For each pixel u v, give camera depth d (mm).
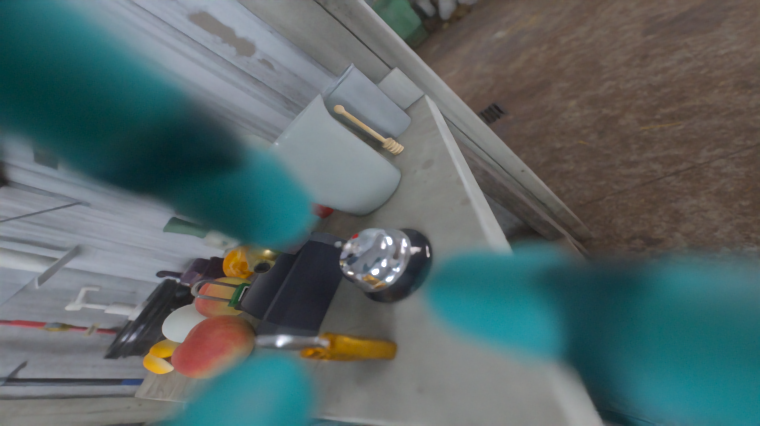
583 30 1600
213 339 272
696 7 1135
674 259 707
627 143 989
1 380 797
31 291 986
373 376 167
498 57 2199
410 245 194
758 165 703
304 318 231
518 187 648
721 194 719
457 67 2734
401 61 396
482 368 126
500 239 180
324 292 247
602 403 643
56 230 823
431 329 158
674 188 802
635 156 940
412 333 166
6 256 799
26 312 949
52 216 757
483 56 2431
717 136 805
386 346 162
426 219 226
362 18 349
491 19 2889
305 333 229
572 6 1858
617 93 1154
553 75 1542
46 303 992
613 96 1159
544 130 1328
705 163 786
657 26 1221
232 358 274
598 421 107
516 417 107
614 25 1432
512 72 1892
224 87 432
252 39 373
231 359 273
